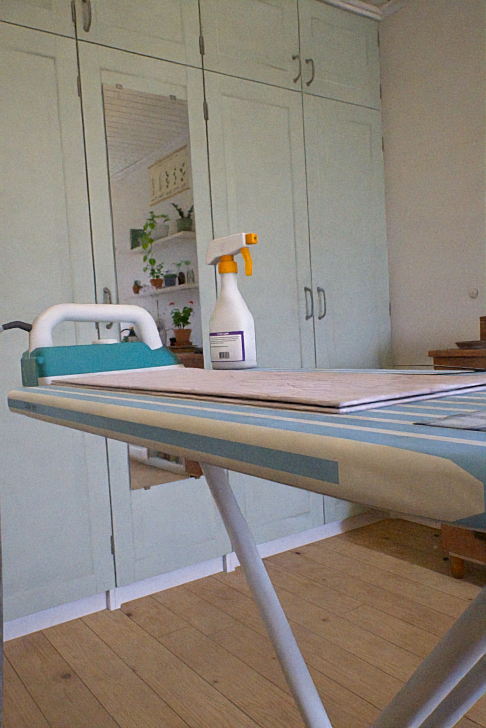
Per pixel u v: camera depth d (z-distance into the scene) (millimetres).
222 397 536
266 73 2556
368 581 2327
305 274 2687
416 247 2869
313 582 2346
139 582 2301
